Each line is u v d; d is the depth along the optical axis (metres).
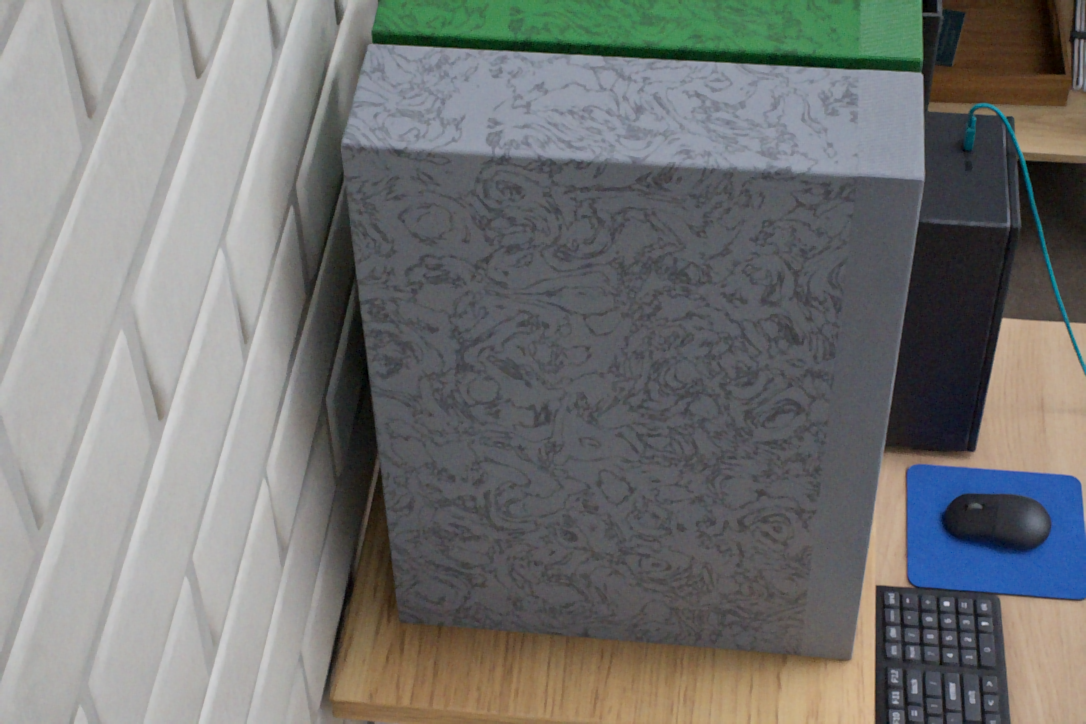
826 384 0.999
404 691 1.156
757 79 0.946
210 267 0.846
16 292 0.623
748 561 1.107
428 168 0.928
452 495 1.096
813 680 1.153
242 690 0.956
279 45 0.955
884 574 2.238
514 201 0.936
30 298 0.644
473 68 0.957
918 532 2.270
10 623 0.646
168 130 0.779
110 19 0.694
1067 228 3.647
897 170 0.902
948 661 2.134
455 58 0.962
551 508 1.094
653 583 1.131
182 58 0.796
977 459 2.343
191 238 0.814
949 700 2.102
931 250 2.117
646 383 1.014
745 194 0.916
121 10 0.705
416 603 1.171
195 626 0.866
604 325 0.988
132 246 0.742
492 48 0.976
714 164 0.908
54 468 0.672
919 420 2.306
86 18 0.670
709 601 1.137
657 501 1.079
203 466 0.857
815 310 0.964
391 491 1.100
